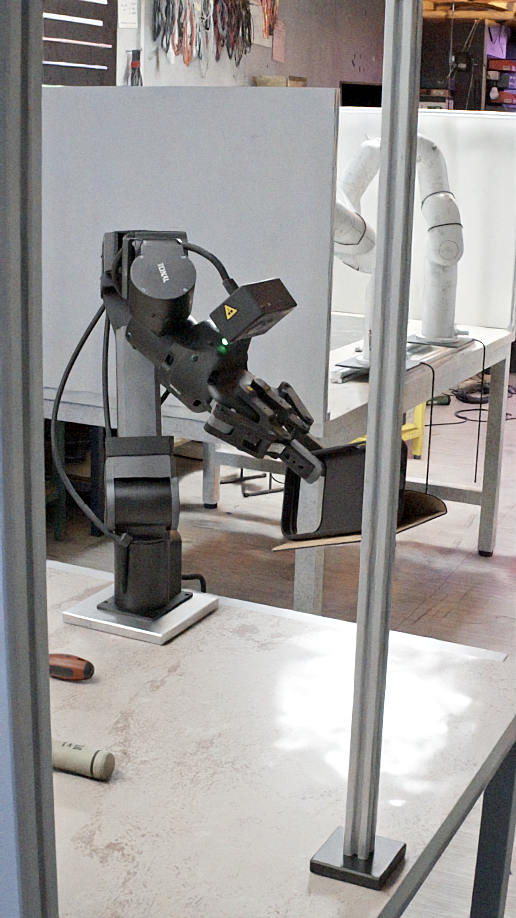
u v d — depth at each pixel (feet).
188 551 13.745
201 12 16.172
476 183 13.166
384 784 3.600
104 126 8.936
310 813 3.432
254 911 2.973
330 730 3.926
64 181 9.204
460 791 3.567
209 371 3.621
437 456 18.117
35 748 1.527
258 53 20.256
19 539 1.422
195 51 17.778
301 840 3.294
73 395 9.657
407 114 2.656
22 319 1.388
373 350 2.817
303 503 9.024
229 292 3.591
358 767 3.097
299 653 4.507
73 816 3.370
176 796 3.499
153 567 4.666
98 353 9.419
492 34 27.048
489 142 13.008
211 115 8.556
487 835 4.502
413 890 3.363
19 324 1.364
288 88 8.272
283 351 8.752
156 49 17.323
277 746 3.812
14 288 1.346
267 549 13.893
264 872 3.140
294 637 4.649
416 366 10.422
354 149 13.691
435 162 11.192
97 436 13.808
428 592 12.731
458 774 3.665
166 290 3.542
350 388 9.981
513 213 13.082
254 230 8.623
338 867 3.105
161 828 3.330
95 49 15.858
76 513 14.948
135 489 4.615
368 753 3.063
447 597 12.606
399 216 2.718
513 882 7.703
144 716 3.979
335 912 2.977
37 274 1.380
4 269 1.325
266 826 3.359
